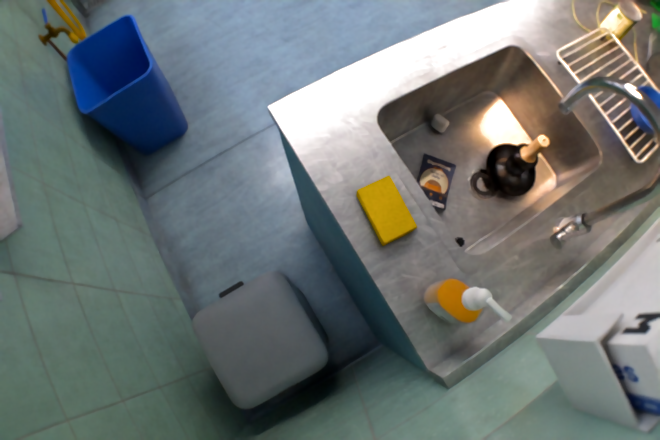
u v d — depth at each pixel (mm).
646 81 785
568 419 279
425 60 802
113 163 1451
